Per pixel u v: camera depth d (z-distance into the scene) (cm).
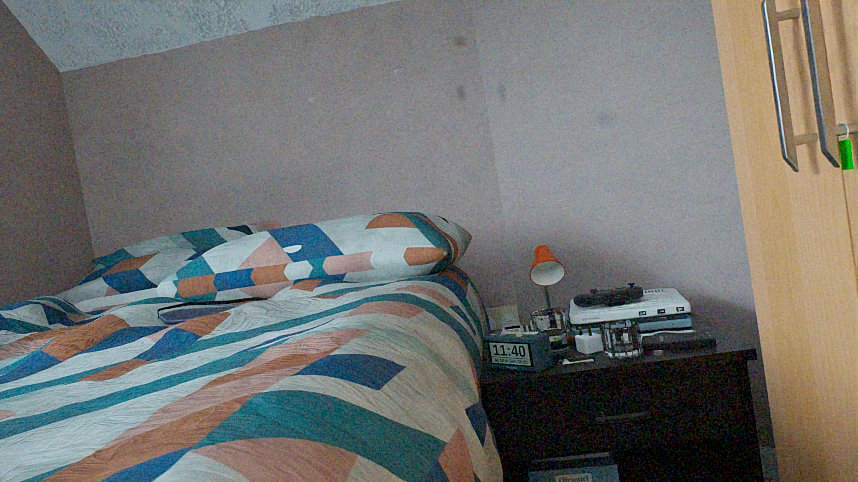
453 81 207.3
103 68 222.1
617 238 172.9
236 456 37.0
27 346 113.7
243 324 94.0
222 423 41.6
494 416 118.3
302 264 138.8
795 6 74.3
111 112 222.7
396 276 135.9
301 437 42.0
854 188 68.2
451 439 61.7
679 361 111.5
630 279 171.5
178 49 218.3
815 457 88.5
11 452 45.9
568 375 114.1
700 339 116.1
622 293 138.5
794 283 86.3
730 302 149.6
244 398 47.2
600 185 174.7
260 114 216.1
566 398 116.4
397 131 210.6
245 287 142.1
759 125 89.8
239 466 35.9
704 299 154.9
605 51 166.6
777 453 104.8
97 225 226.0
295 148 215.3
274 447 39.2
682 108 151.7
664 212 160.0
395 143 210.9
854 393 74.9
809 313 83.2
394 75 209.6
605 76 167.8
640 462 152.0
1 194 188.7
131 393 60.1
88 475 36.4
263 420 42.6
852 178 68.2
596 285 181.3
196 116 219.0
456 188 209.3
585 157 177.3
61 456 42.1
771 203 89.9
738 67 94.4
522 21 188.2
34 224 200.2
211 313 107.6
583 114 175.6
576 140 178.9
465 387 82.2
